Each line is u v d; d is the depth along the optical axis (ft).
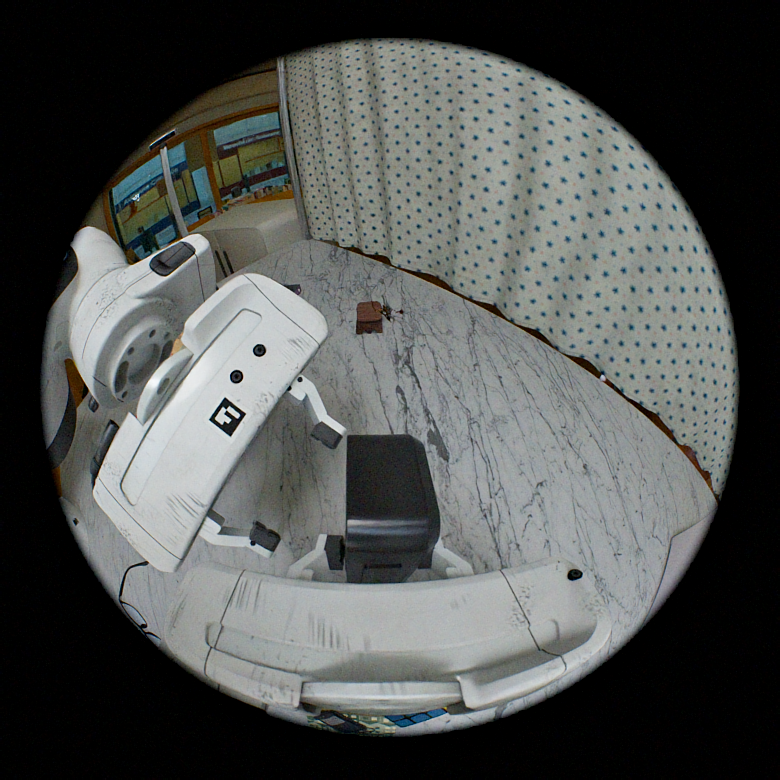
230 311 0.465
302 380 0.535
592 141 0.574
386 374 1.461
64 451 0.268
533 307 1.536
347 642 0.222
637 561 0.673
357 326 1.662
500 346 1.557
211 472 0.392
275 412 1.341
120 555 0.721
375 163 1.656
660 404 1.097
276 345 0.501
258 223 2.610
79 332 0.237
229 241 2.972
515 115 0.766
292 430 1.271
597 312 1.198
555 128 0.656
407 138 1.293
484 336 1.616
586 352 1.431
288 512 1.020
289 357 0.508
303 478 1.117
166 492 0.340
